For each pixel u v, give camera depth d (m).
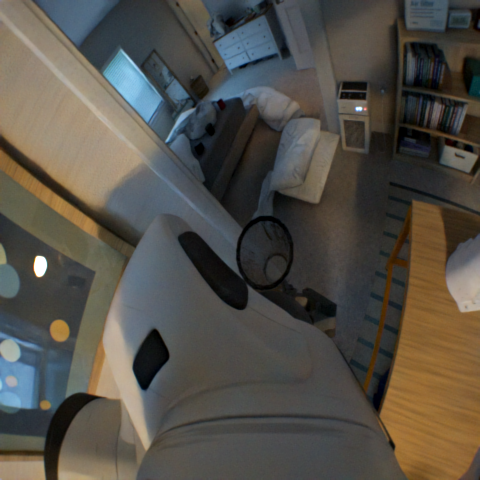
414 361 0.348
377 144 1.337
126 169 0.354
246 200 2.011
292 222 1.604
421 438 0.249
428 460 0.209
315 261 1.370
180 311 0.050
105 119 0.284
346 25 0.879
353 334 1.034
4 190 0.156
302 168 1.364
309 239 1.460
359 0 0.691
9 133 0.151
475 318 0.251
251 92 2.525
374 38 0.818
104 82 0.264
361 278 1.124
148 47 2.970
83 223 0.284
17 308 0.191
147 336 0.054
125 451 0.084
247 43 2.754
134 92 3.094
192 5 3.198
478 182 0.668
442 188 0.880
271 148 2.078
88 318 0.322
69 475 0.063
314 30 0.971
